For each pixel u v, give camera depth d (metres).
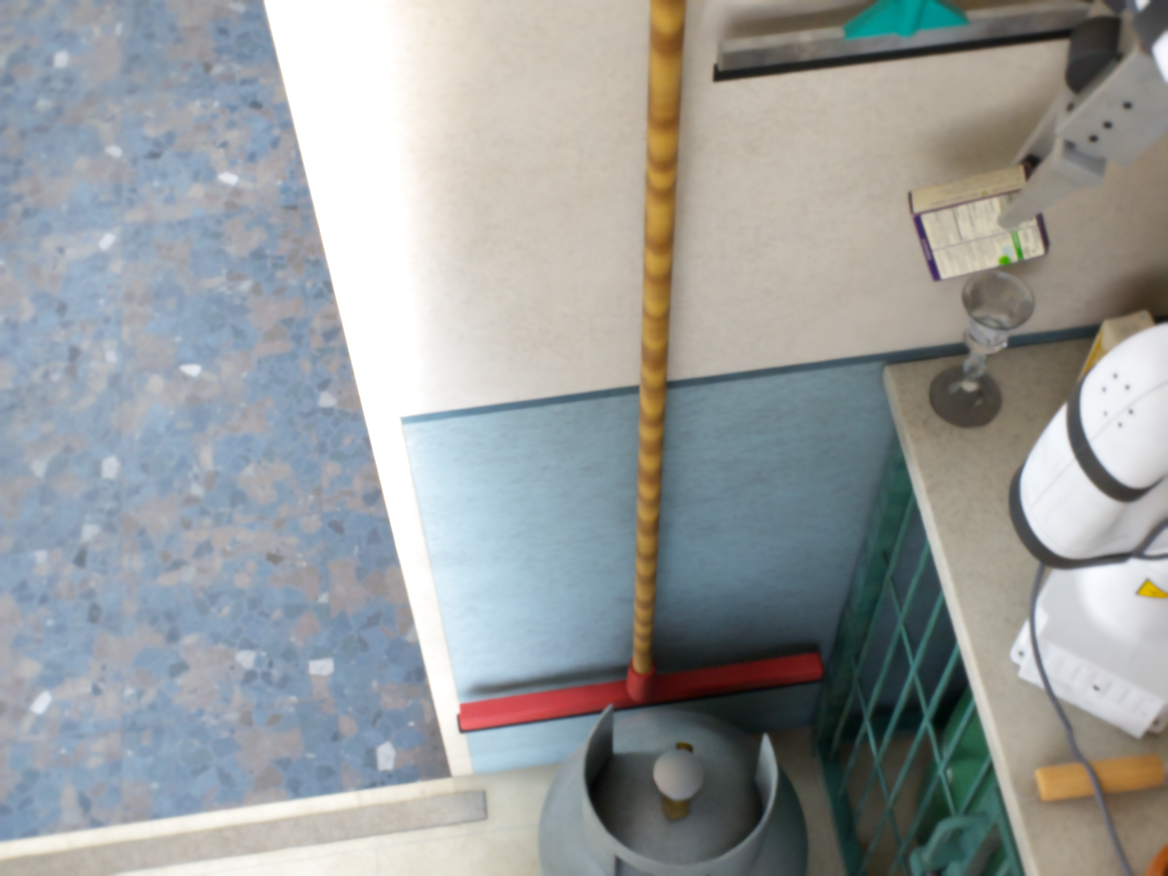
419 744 2.251
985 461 1.426
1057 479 1.034
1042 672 1.252
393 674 2.306
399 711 2.277
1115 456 0.953
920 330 1.449
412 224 1.227
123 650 2.335
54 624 2.358
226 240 2.718
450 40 1.074
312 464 2.489
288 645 2.333
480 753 2.163
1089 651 1.249
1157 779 1.248
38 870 2.167
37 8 3.010
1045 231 1.185
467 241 1.253
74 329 2.630
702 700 2.116
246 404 2.548
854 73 1.156
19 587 2.391
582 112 1.150
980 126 1.224
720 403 1.505
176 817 2.205
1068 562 1.102
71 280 2.682
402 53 1.077
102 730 2.272
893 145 1.229
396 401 1.427
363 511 2.444
